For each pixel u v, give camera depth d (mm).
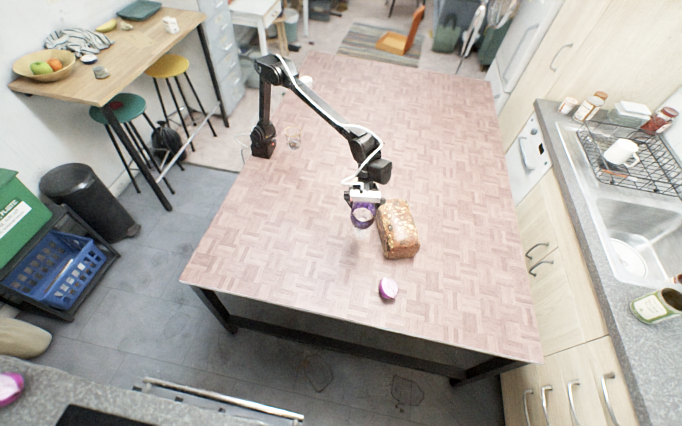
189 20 1938
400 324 1046
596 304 1040
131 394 718
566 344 1137
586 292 1093
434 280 1155
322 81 1938
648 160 1400
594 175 1287
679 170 1366
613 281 996
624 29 1363
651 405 783
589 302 1071
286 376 1564
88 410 689
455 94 1958
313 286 1106
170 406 710
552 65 1628
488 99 1950
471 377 1371
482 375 1302
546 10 1743
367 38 3970
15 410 685
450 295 1123
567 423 1060
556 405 1126
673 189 1293
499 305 1113
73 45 1539
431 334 1033
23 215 1325
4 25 1361
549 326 1247
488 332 1051
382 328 1049
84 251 1653
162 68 2053
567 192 1247
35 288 1681
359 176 974
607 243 1086
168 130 2234
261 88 1167
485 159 1596
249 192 1349
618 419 884
